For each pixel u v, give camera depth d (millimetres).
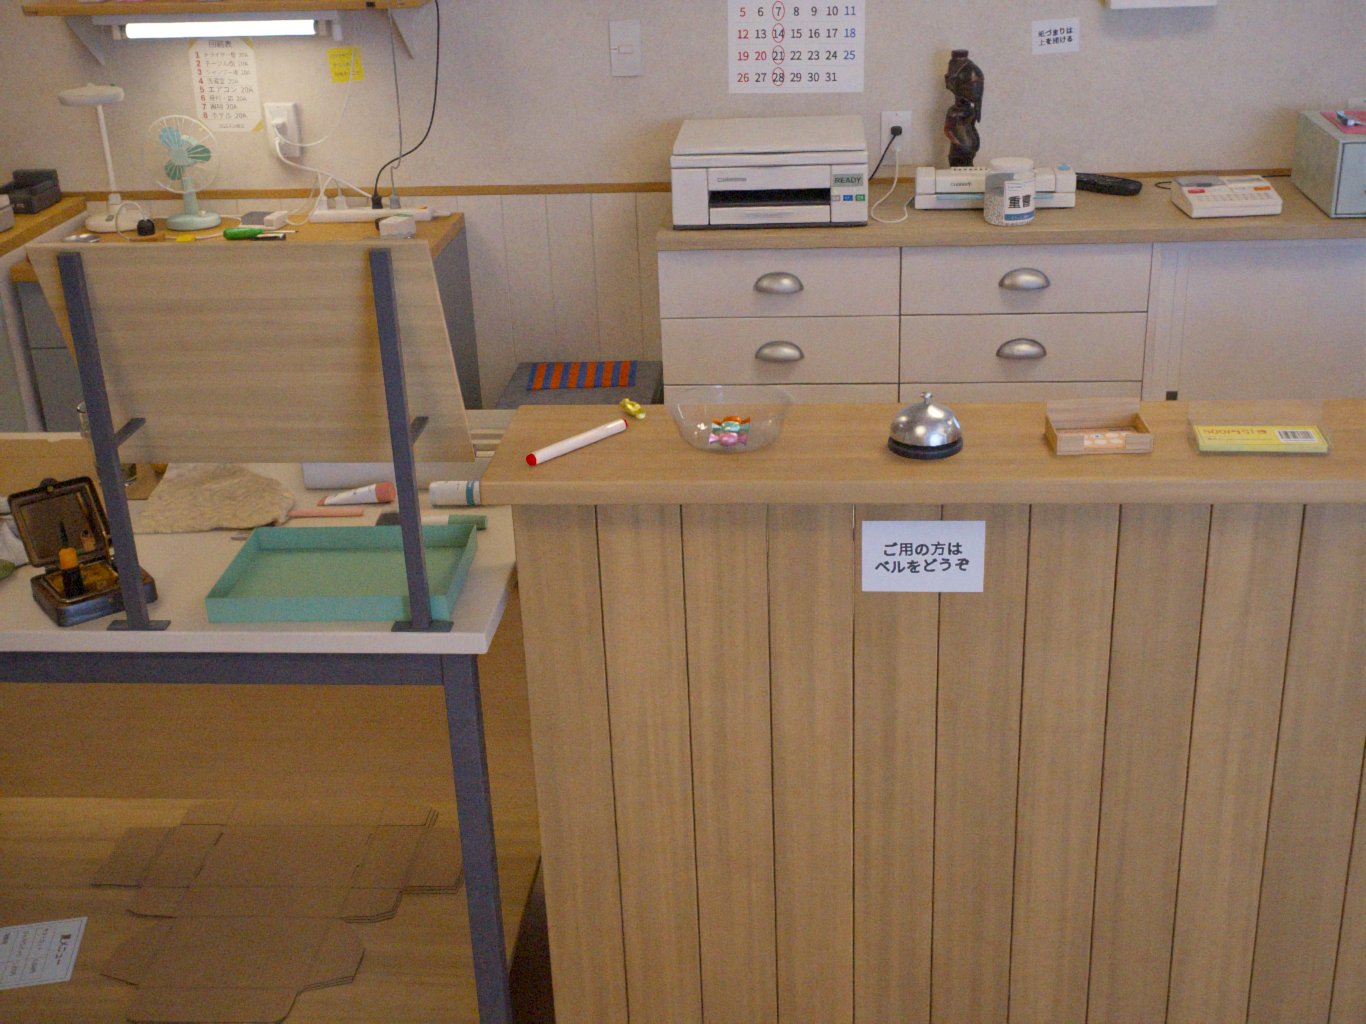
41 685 3550
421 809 2749
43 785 3185
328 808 2763
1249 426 1867
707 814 2109
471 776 2047
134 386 1950
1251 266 3388
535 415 2021
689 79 3756
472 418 2514
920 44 3684
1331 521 1883
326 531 2159
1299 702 1975
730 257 3449
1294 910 2090
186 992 2350
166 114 3891
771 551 1956
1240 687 1974
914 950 2164
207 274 1824
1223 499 1768
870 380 3529
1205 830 2055
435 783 3135
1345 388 3472
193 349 1903
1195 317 3439
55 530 2110
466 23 3750
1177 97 3683
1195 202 3376
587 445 1921
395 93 3825
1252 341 3449
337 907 2515
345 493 2308
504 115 3824
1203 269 3399
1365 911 2081
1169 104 3690
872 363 3514
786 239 3409
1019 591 1949
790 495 1808
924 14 3658
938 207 3537
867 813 2088
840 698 2026
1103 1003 2171
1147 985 2154
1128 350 3456
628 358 4028
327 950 2422
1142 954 2136
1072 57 3668
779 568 1964
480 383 4087
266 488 2317
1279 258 3377
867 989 2195
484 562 2116
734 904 2160
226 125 3888
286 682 2023
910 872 2117
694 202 3438
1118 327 3439
